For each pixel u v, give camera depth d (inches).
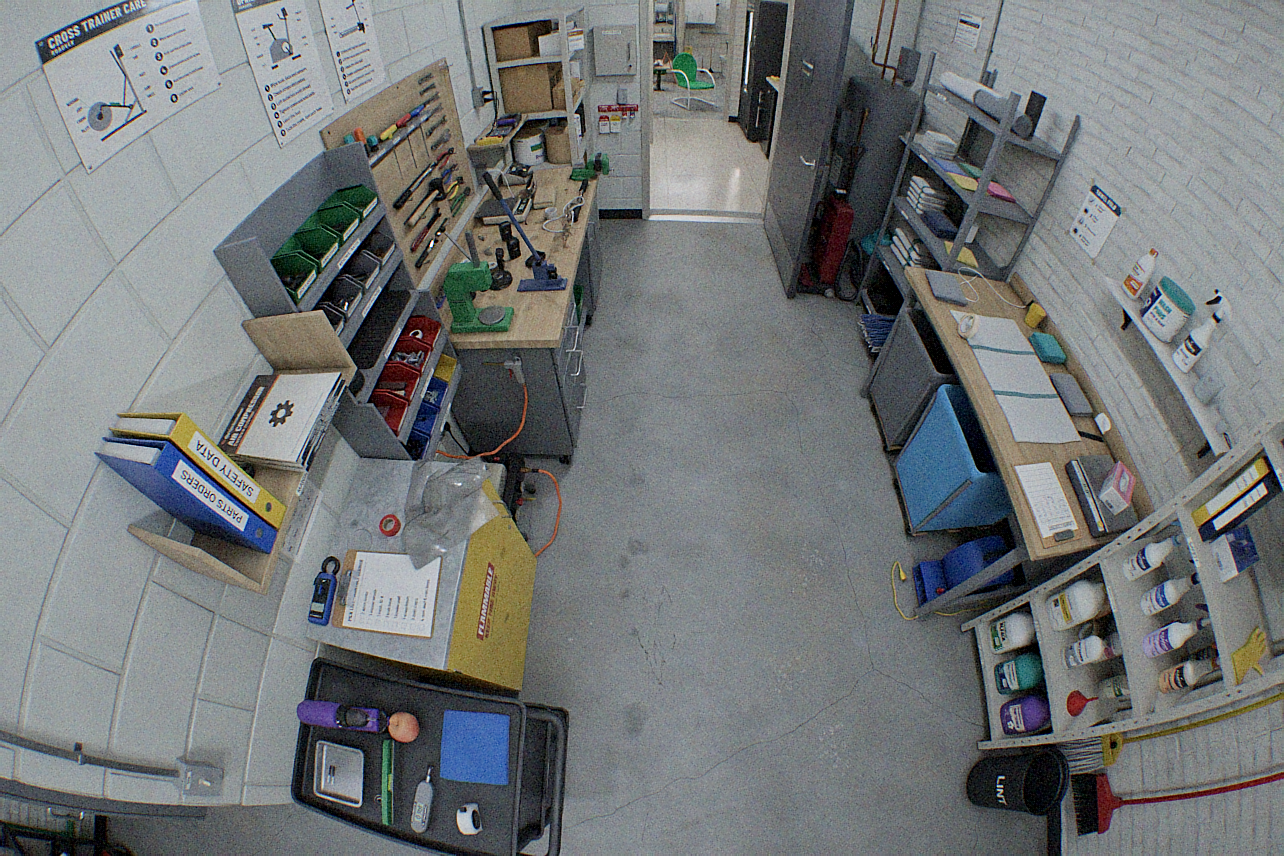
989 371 58.53
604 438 95.69
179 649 21.57
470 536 46.27
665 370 106.95
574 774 57.32
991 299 70.21
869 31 91.46
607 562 79.49
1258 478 16.47
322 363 35.31
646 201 144.61
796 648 68.85
